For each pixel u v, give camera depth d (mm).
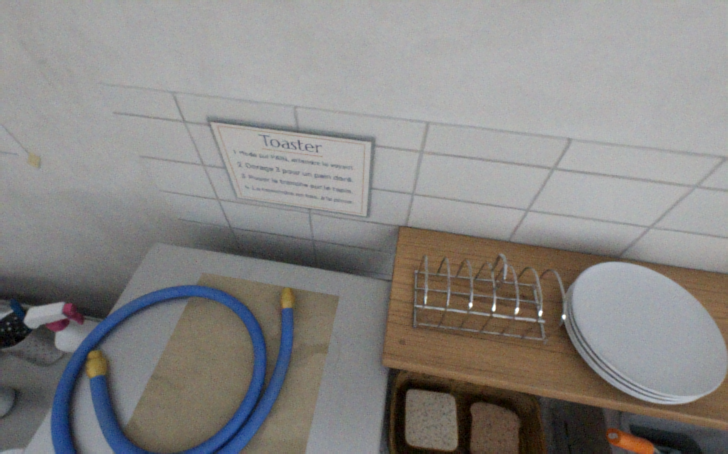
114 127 499
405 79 367
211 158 503
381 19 326
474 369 416
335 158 454
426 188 474
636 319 422
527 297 472
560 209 460
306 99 407
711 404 396
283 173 493
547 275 492
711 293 478
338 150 443
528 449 723
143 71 417
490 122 388
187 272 542
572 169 409
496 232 517
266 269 546
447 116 392
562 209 459
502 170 428
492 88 358
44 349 893
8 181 662
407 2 312
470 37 325
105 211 684
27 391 852
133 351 470
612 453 572
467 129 393
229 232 649
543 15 301
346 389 444
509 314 457
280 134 439
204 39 373
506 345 433
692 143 366
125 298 515
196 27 364
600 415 613
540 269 498
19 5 380
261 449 405
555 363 421
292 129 436
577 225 477
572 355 427
